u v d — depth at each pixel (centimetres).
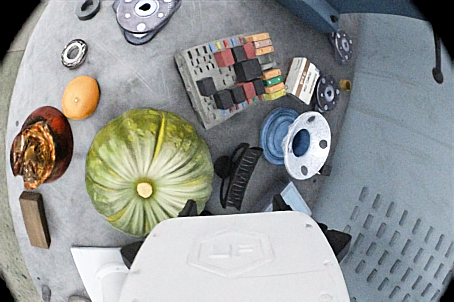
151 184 22.2
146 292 6.7
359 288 36.8
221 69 27.7
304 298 5.9
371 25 38.8
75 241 29.4
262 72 29.5
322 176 52.9
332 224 49.3
